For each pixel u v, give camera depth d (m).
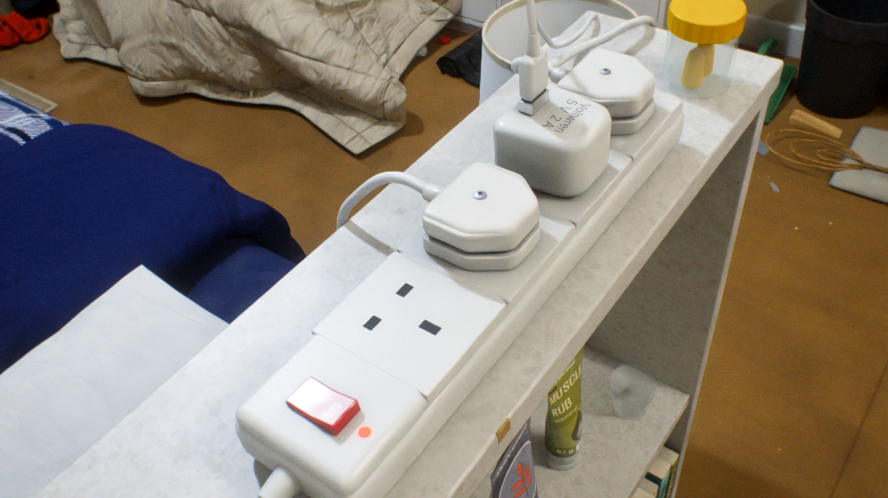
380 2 2.323
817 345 1.563
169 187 1.076
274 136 2.195
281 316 0.390
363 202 1.968
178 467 0.334
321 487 0.297
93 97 2.406
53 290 0.917
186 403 0.357
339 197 1.989
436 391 0.317
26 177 1.112
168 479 0.330
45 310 0.897
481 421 0.339
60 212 1.048
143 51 2.211
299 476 0.304
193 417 0.351
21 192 1.084
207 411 0.353
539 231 0.363
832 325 1.595
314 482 0.299
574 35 0.540
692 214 0.617
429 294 0.350
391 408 0.309
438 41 2.496
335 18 2.203
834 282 1.675
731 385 1.511
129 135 1.227
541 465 0.709
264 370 0.367
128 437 0.346
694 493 1.361
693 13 0.467
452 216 0.349
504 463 0.567
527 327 0.374
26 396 0.752
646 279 0.692
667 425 0.728
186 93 2.385
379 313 0.344
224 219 1.062
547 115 0.380
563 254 0.374
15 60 2.602
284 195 2.010
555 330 0.372
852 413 1.449
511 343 0.361
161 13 2.154
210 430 0.346
